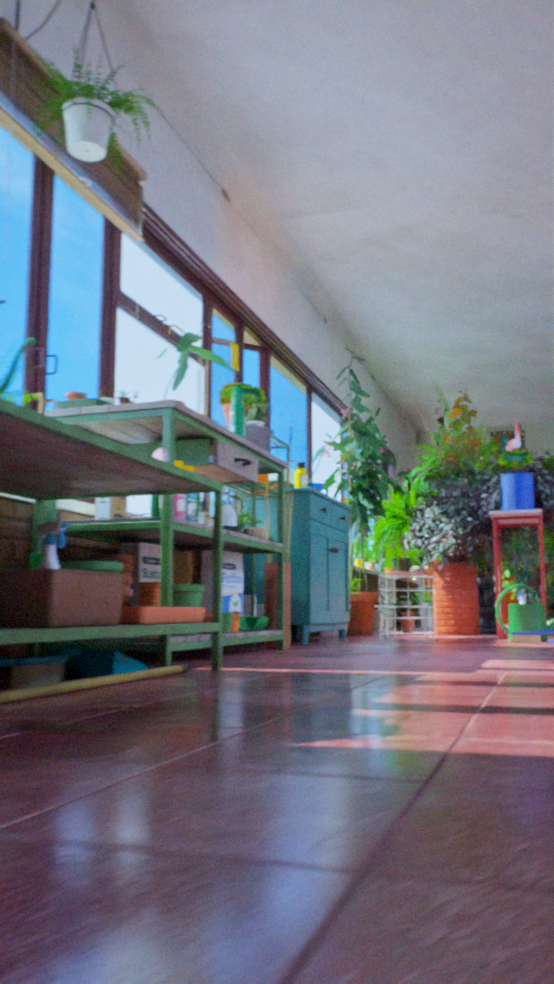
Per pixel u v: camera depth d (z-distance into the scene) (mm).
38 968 398
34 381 3011
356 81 3891
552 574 5414
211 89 3950
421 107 4093
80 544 3057
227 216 4717
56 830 649
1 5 2753
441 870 548
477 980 384
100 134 2635
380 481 6333
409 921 458
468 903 486
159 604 2643
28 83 2792
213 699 1612
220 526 2446
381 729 1200
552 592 5856
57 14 3083
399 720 1299
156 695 1689
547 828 653
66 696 1672
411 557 5375
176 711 1419
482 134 4325
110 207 3294
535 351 7943
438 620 5861
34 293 3036
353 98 4020
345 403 7380
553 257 5831
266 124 4234
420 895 499
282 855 582
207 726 1234
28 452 1909
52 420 1627
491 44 3638
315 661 2828
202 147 4338
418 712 1402
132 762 941
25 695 1596
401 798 758
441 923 455
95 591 1804
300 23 3507
